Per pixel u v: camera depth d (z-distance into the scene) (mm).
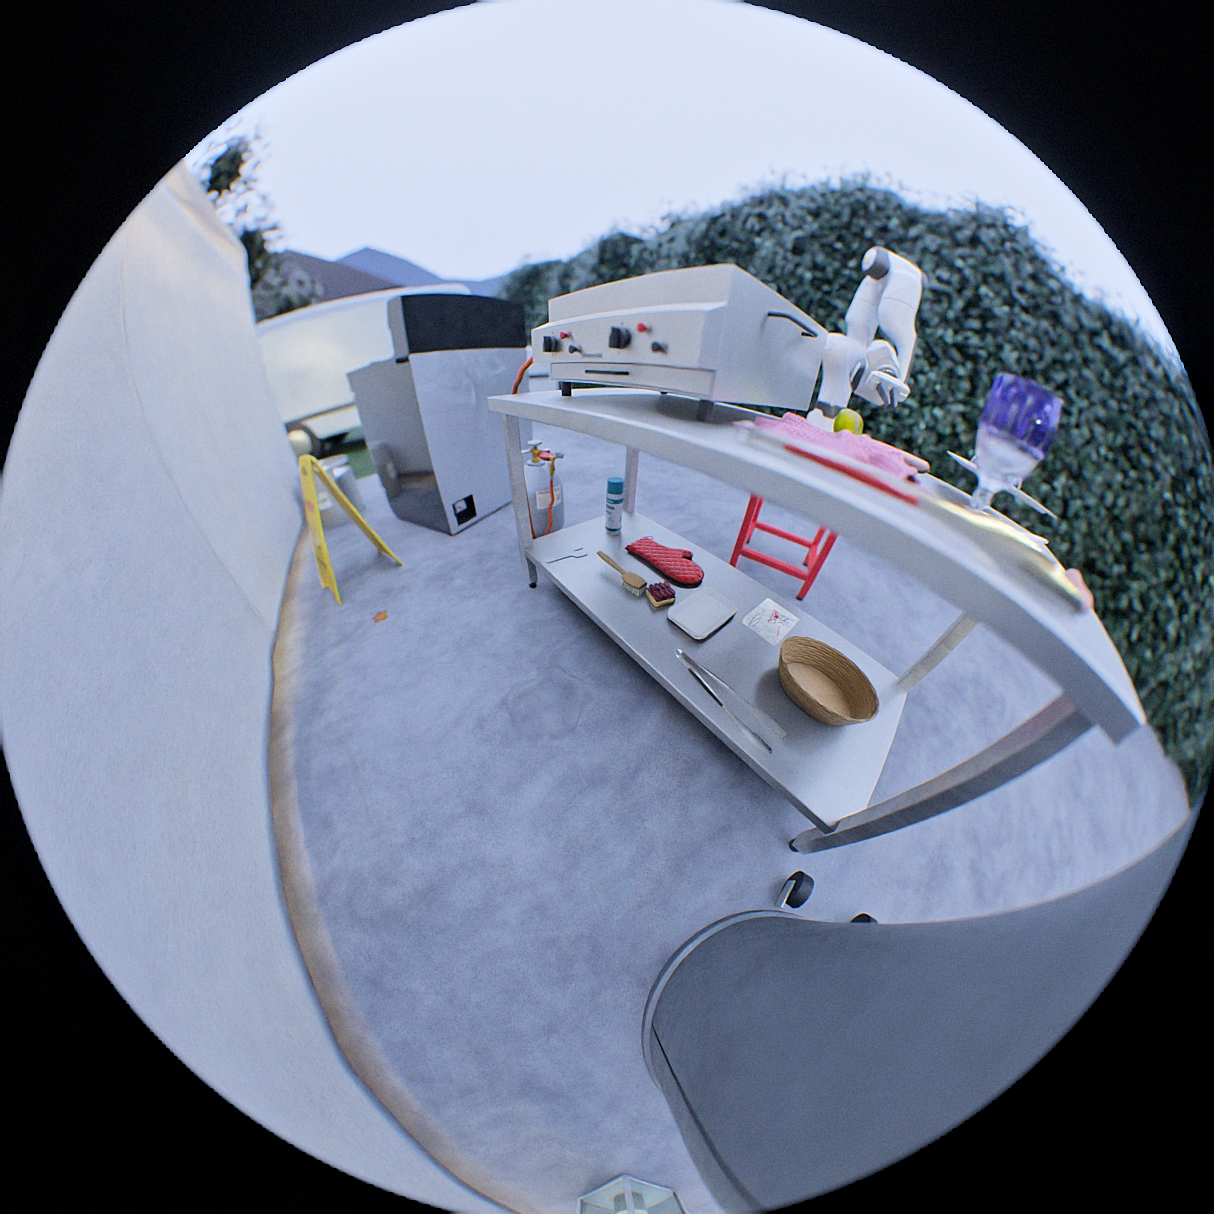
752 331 363
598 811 647
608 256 2977
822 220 1254
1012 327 773
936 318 1078
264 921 234
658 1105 176
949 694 870
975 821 510
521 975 379
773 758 556
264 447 1064
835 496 245
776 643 791
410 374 961
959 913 344
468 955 394
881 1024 70
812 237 1435
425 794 635
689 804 661
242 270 581
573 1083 217
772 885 511
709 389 399
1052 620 122
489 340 1180
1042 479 1120
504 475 1692
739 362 389
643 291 380
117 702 153
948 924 130
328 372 2532
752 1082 86
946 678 929
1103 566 827
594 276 3127
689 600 882
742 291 304
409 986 319
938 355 1238
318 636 973
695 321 314
